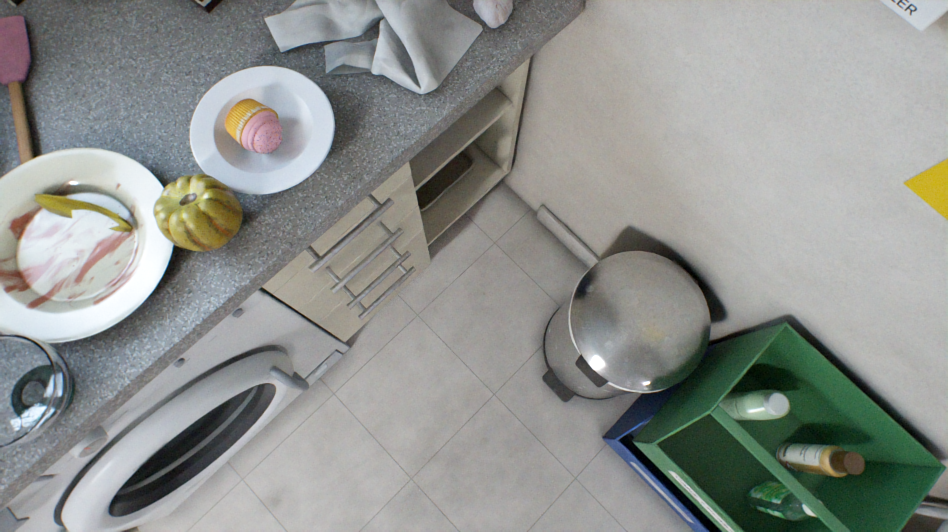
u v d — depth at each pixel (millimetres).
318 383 1596
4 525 790
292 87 779
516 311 1677
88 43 822
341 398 1589
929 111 625
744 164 906
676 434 1311
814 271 964
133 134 790
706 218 1092
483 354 1640
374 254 1023
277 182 741
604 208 1387
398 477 1543
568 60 1063
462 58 847
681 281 1218
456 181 1569
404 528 1512
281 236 763
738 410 1192
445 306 1670
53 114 791
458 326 1657
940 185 676
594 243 1588
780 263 1018
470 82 837
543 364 1641
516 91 1222
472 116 1256
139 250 736
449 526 1518
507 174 1712
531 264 1716
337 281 1008
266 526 1497
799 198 868
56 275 729
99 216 751
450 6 869
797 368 1170
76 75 808
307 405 1580
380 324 1647
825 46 662
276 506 1510
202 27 838
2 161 770
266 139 743
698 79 849
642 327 1174
